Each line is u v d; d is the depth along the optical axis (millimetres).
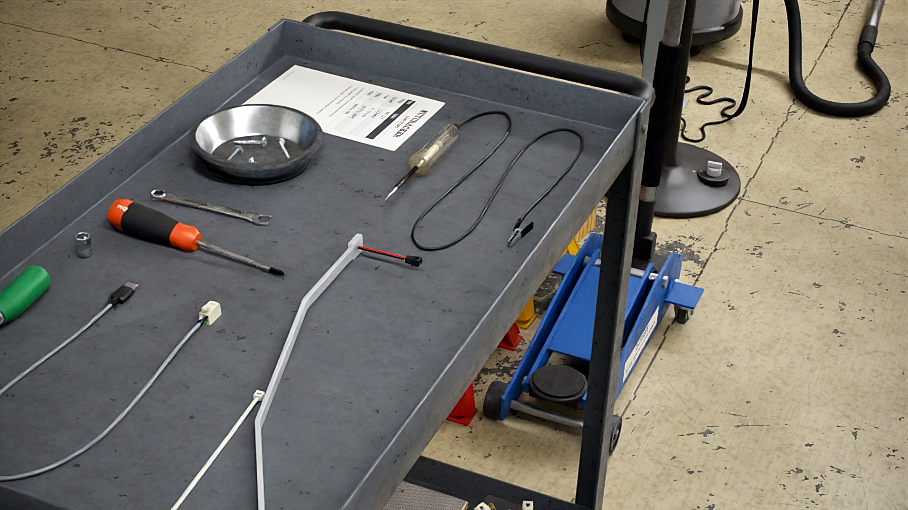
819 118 3644
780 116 3645
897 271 3088
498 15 4078
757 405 2701
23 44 3818
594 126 1866
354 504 1224
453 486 2265
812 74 3846
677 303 2838
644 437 2614
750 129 3583
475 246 1626
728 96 3724
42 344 1451
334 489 1294
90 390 1395
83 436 1340
